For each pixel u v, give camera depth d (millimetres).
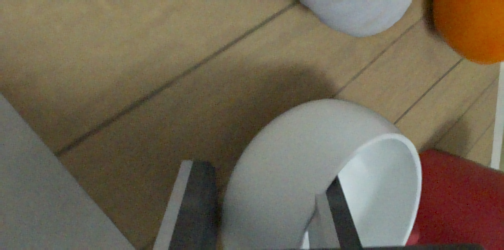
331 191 126
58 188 118
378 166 187
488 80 317
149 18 118
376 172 190
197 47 132
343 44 182
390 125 147
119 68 117
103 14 109
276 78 161
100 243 133
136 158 130
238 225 131
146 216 140
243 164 133
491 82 323
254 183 128
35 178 113
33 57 101
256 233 128
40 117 107
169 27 123
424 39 229
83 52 109
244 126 157
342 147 129
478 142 349
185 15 125
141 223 140
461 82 283
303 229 124
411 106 245
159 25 121
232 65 144
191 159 145
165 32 123
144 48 120
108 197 128
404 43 216
